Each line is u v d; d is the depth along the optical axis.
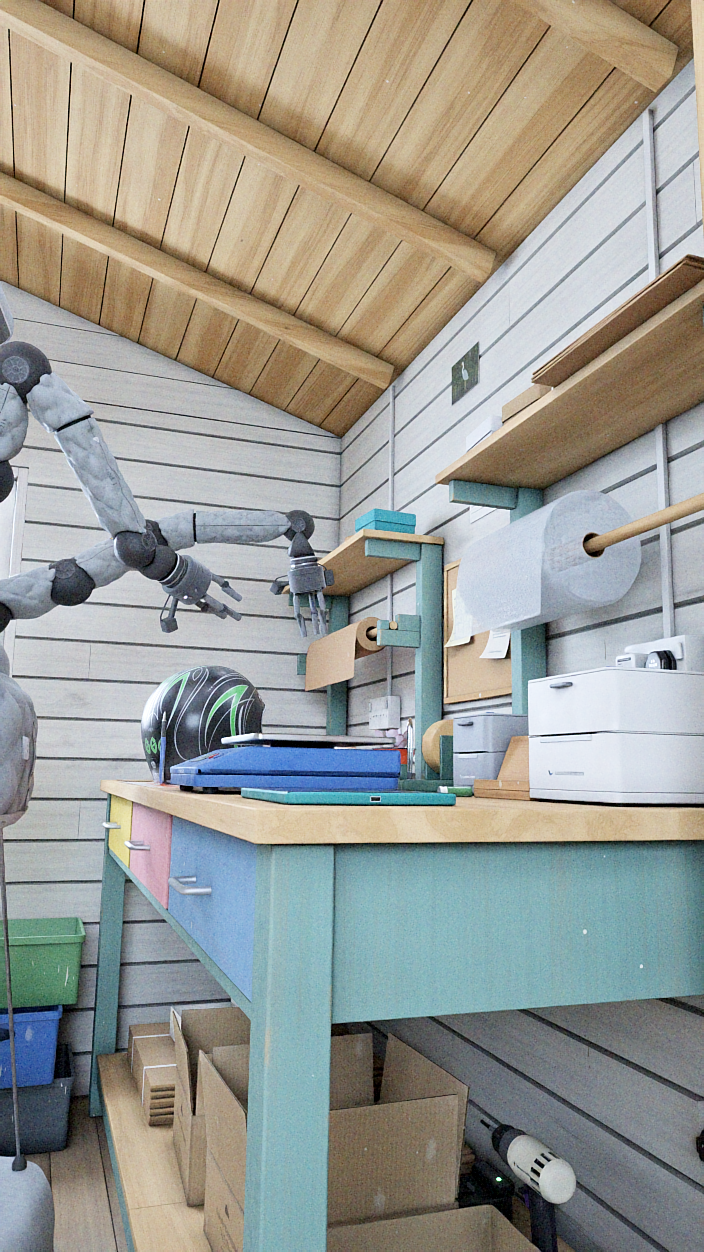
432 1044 2.109
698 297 1.070
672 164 1.489
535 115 1.660
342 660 2.378
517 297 1.973
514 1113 1.744
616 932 0.903
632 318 1.157
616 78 1.540
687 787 1.006
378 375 2.586
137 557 1.571
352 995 0.805
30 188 2.328
